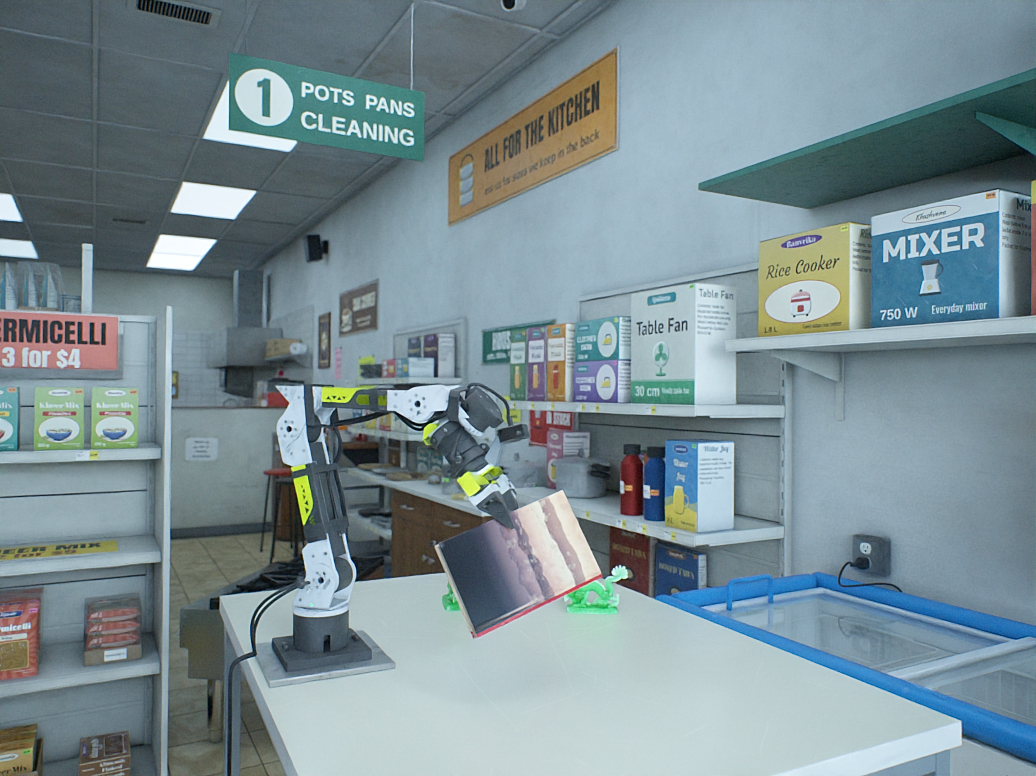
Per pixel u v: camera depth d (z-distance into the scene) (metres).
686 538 2.302
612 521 2.630
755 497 2.570
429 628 1.527
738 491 2.638
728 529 2.369
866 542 2.179
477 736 1.048
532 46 3.802
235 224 7.903
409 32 3.663
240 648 1.427
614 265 3.318
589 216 3.490
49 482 2.578
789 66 2.491
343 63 4.014
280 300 9.258
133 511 2.698
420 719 1.101
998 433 1.904
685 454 2.356
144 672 2.390
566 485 3.088
